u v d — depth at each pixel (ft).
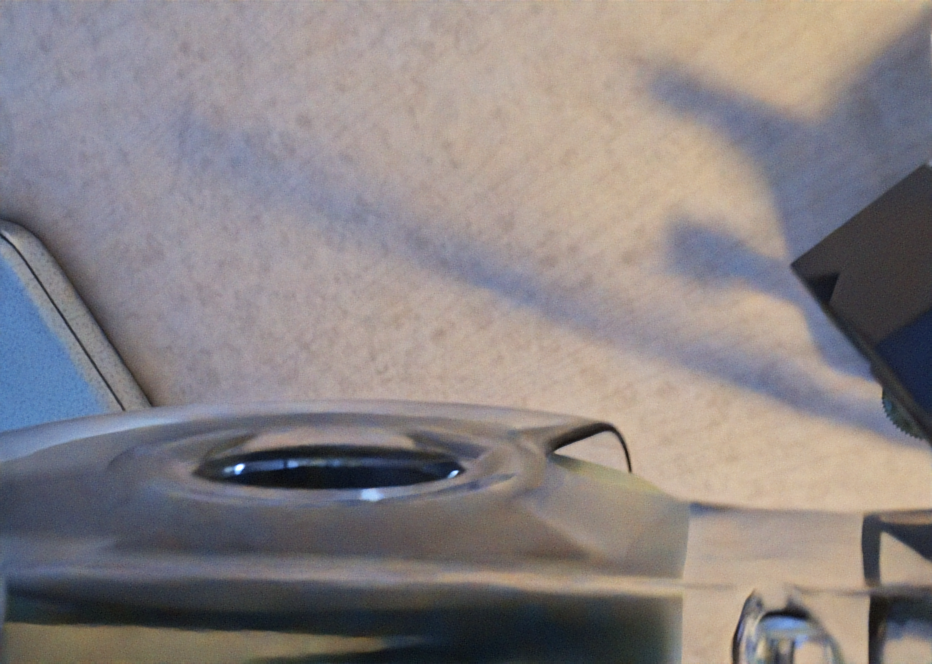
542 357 0.722
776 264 0.627
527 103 0.666
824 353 0.631
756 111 0.604
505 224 0.701
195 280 0.847
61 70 0.838
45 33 0.832
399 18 0.688
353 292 0.778
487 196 0.701
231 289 0.832
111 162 0.846
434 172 0.713
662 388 0.688
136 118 0.819
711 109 0.615
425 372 0.772
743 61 0.599
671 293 0.663
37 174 0.888
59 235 0.900
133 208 0.852
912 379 0.181
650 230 0.656
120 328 0.904
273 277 0.809
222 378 0.869
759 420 0.664
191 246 0.837
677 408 0.687
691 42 0.608
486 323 0.734
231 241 0.816
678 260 0.654
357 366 0.799
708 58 0.607
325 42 0.720
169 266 0.855
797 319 0.632
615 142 0.648
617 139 0.647
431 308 0.751
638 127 0.638
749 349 0.652
